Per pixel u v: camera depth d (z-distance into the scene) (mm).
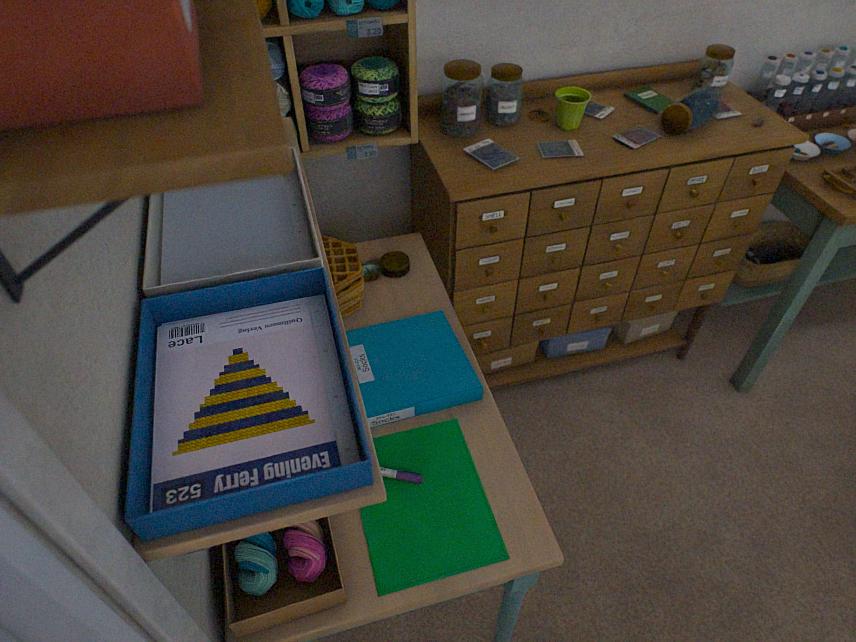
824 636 1606
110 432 644
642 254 1749
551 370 2100
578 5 1618
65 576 484
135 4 358
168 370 789
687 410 2122
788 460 1980
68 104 385
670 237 1723
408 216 1953
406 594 954
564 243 1619
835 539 1792
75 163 359
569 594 1684
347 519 1043
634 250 1719
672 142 1566
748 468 1960
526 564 987
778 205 1849
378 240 1588
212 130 387
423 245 1572
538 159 1510
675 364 2270
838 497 1887
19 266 513
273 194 1074
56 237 605
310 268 894
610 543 1786
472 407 1208
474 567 981
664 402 2147
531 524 1035
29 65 364
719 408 2127
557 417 2103
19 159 363
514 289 1695
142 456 685
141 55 378
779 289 2296
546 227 1562
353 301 1372
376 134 1502
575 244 1636
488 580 970
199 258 950
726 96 1749
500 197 1452
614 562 1746
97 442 603
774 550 1769
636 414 2111
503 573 977
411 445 1144
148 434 723
